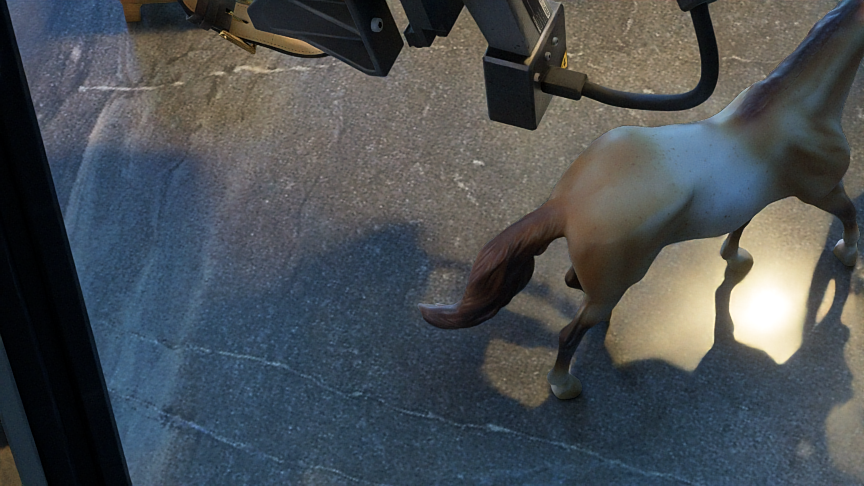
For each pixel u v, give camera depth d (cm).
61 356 51.7
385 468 95.5
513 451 95.9
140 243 103.3
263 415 97.4
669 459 95.4
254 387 98.3
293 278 101.9
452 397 97.7
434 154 106.1
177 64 110.1
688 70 109.0
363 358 99.1
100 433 53.8
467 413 97.1
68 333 50.4
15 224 47.6
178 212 104.4
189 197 104.9
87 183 105.6
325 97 108.5
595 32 110.7
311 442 96.4
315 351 99.4
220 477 95.5
